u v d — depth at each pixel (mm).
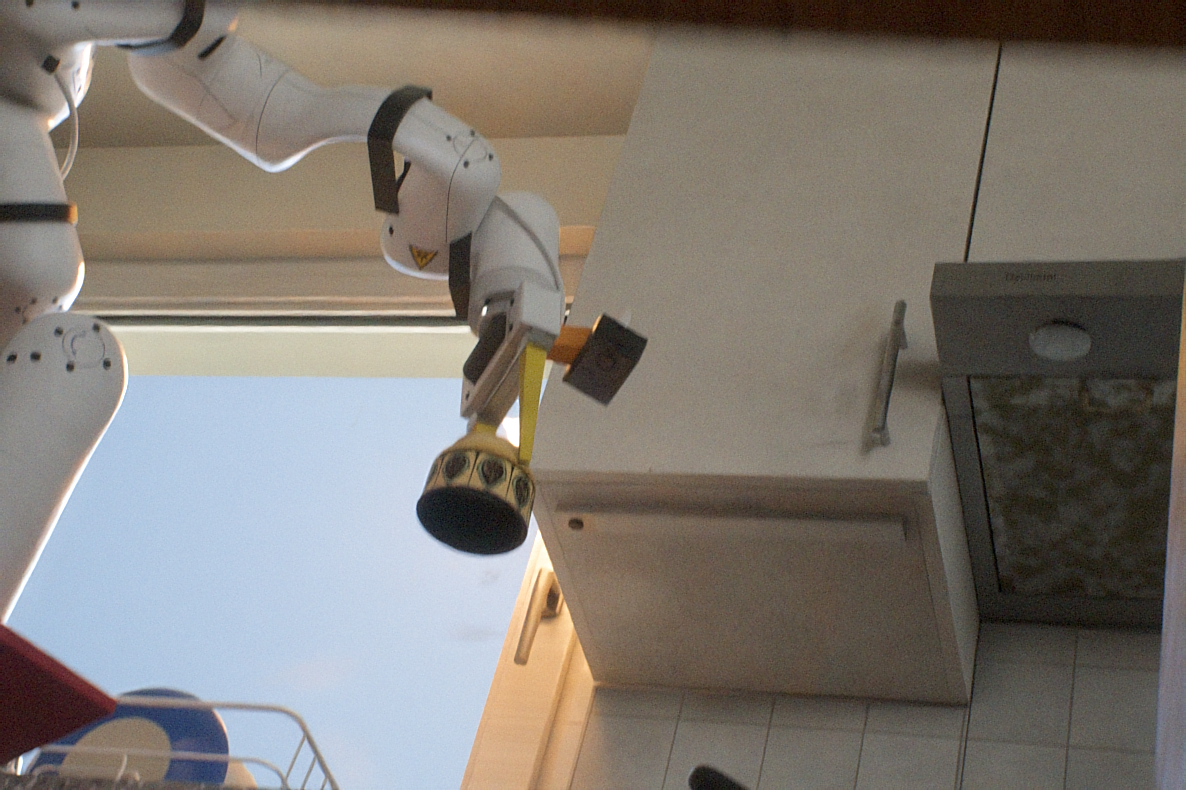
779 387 2171
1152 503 2163
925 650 2234
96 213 3243
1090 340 2017
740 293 2278
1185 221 2204
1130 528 2196
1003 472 2179
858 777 2256
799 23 361
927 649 2232
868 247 2283
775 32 363
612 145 3080
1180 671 671
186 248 3190
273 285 3080
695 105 2514
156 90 1871
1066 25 350
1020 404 2104
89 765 1926
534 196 1908
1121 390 2060
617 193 2437
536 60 3028
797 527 2118
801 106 2469
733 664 2330
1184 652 669
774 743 2308
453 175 1822
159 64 1842
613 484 2158
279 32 3101
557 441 2189
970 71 2443
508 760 2415
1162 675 726
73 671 1509
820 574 2184
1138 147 2295
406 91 1855
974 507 2226
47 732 1557
